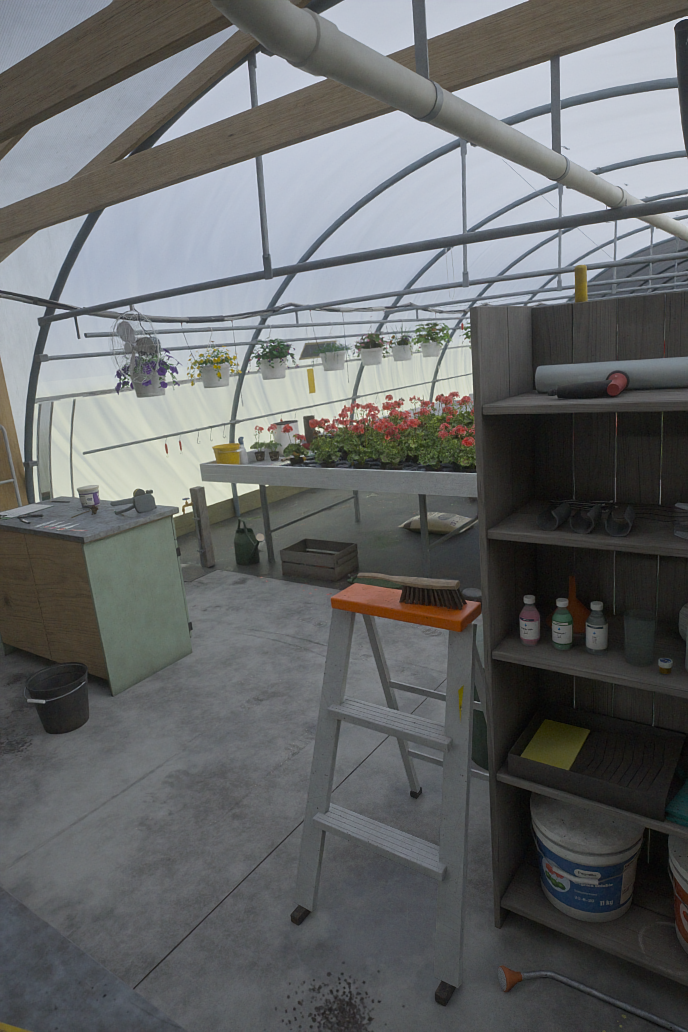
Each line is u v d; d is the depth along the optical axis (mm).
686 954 1641
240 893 2092
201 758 2827
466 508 6509
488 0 2893
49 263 4251
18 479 5056
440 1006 1674
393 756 2716
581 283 1649
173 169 2496
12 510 3998
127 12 1477
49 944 900
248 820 2421
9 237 3223
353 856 2201
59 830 2460
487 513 1581
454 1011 1658
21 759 2943
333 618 1974
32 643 3820
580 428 1731
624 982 1688
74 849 2354
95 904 2100
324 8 2735
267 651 3790
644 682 1454
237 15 793
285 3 820
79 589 3359
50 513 3829
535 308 1719
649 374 1490
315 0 2726
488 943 1836
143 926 2001
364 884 2082
